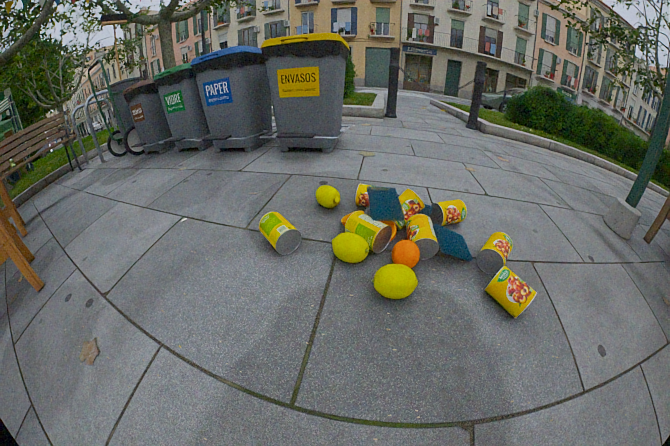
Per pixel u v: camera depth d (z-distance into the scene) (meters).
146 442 0.121
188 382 0.240
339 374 0.290
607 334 0.216
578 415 0.118
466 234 0.589
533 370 0.234
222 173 0.967
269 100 1.268
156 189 0.845
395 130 1.710
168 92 1.052
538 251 0.502
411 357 0.310
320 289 0.442
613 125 1.672
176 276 0.437
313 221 0.647
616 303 0.268
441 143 1.443
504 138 1.915
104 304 0.314
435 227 0.526
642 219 0.594
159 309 0.351
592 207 0.727
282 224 0.513
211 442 0.165
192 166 1.076
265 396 0.249
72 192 0.881
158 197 0.777
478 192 0.818
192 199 0.757
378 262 0.509
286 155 1.151
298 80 0.924
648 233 0.408
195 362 0.275
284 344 0.333
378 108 2.123
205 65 0.887
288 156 1.136
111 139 1.362
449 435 0.184
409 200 0.565
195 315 0.358
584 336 0.244
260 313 0.384
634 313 0.210
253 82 1.043
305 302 0.413
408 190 0.583
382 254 0.531
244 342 0.327
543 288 0.388
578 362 0.204
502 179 0.951
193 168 1.047
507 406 0.197
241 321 0.364
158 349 0.276
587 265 0.415
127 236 0.543
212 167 1.041
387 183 0.865
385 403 0.245
